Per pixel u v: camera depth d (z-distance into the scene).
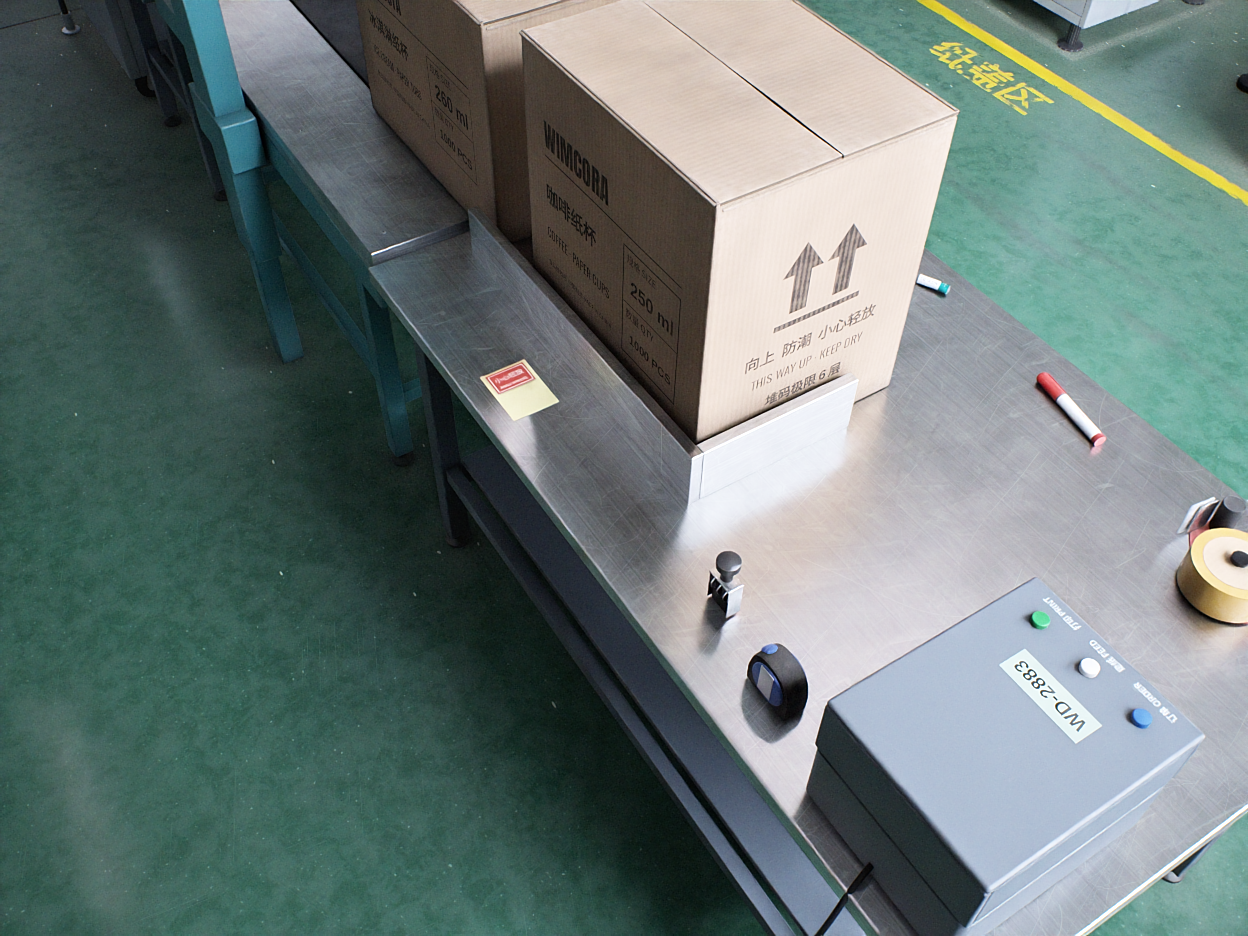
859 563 1.468
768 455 1.555
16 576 2.248
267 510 2.362
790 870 1.634
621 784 1.980
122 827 1.920
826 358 1.534
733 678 1.357
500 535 2.035
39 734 2.029
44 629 2.170
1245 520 1.521
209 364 2.637
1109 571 1.465
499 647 2.156
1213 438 2.524
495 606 2.215
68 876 1.865
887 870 1.159
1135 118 3.343
